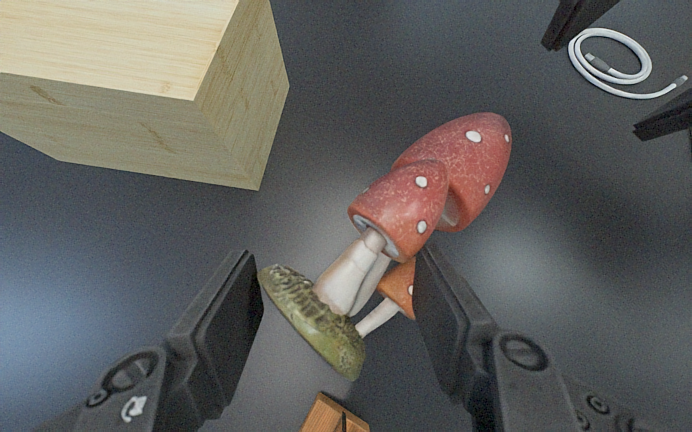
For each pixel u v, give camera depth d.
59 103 0.201
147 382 0.050
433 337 0.081
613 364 0.269
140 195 0.307
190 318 0.062
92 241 0.286
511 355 0.056
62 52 0.213
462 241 0.307
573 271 0.301
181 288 0.274
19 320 0.257
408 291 0.107
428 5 0.451
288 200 0.314
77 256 0.280
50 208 0.297
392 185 0.082
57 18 0.226
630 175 0.351
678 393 0.263
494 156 0.112
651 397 0.261
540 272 0.299
